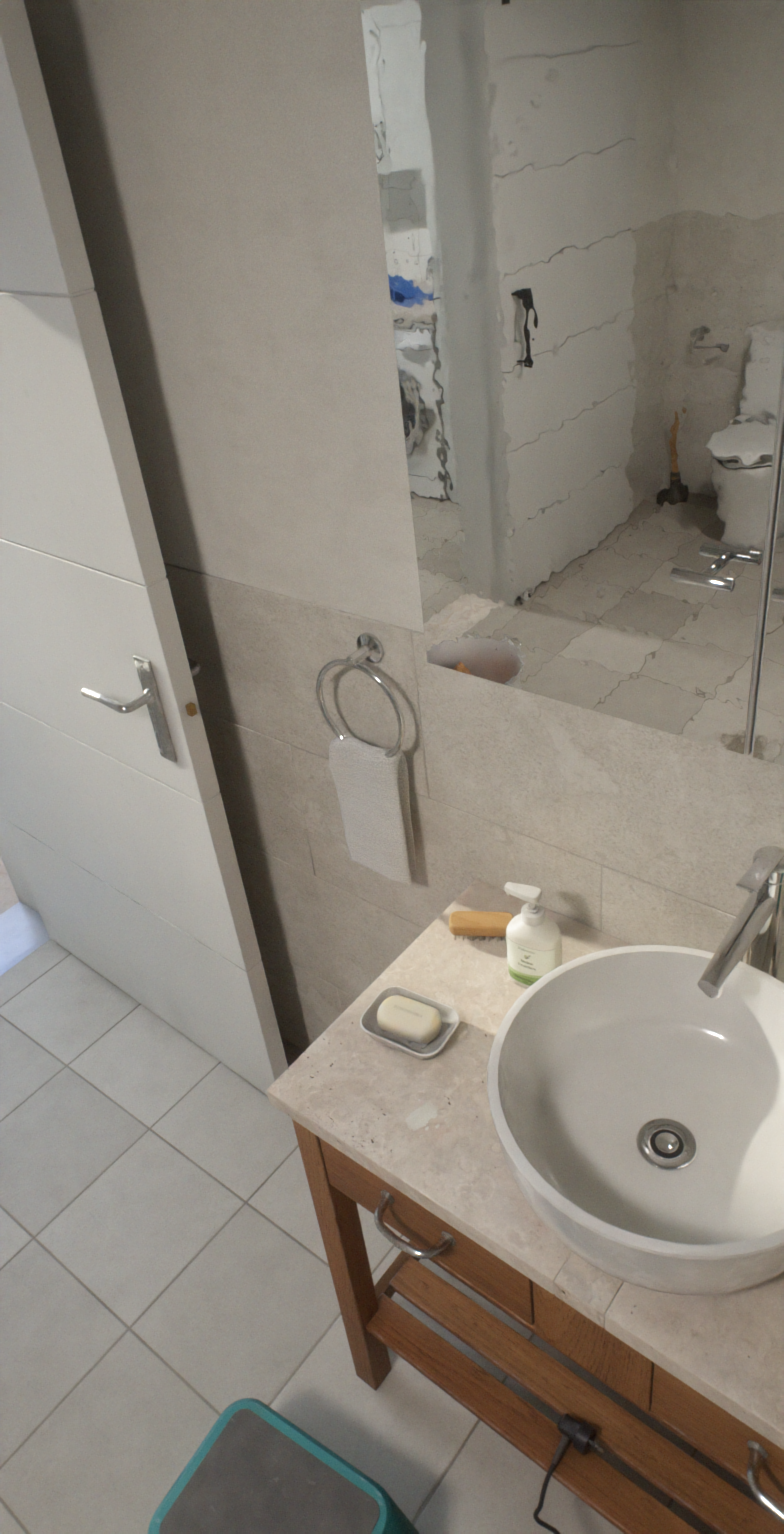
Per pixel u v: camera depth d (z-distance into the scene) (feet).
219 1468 4.826
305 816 6.081
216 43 3.833
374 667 5.007
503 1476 5.295
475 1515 5.169
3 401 5.114
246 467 4.908
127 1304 6.268
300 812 6.093
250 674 5.710
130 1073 7.739
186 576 5.632
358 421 4.316
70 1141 7.294
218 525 5.266
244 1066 7.408
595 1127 3.948
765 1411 3.152
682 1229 3.572
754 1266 3.167
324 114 3.693
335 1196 4.719
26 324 4.651
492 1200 3.827
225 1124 7.268
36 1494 5.467
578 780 4.512
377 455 4.343
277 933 7.051
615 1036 4.252
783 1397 3.178
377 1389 5.709
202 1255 6.475
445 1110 4.175
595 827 4.590
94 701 6.104
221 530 5.271
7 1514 5.405
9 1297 6.388
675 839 4.324
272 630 5.381
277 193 3.997
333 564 4.859
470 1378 5.093
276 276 4.208
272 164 3.944
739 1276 3.200
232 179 4.103
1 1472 5.574
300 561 4.999
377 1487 4.699
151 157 4.316
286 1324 6.061
